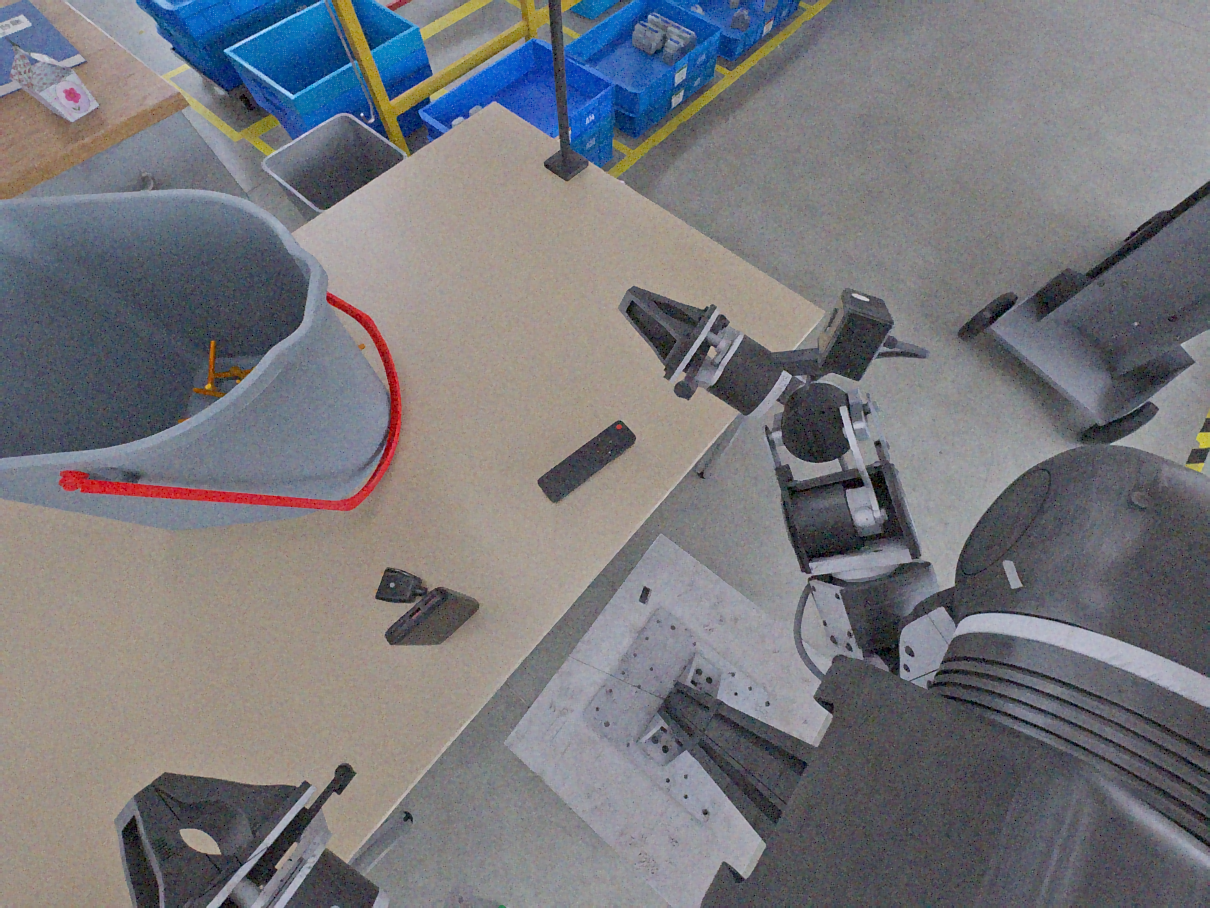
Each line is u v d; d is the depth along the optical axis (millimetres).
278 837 285
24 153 874
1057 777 121
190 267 560
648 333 396
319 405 500
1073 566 176
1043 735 157
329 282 772
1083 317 1512
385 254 796
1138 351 1405
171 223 508
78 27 1020
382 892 285
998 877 116
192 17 1737
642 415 689
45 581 591
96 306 572
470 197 848
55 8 1044
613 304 764
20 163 864
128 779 515
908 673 322
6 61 949
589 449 650
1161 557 165
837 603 374
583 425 682
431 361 719
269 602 585
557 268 790
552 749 779
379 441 642
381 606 585
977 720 155
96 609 579
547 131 1756
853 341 332
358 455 604
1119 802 116
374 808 508
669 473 656
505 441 671
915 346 358
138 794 261
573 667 825
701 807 744
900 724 182
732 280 786
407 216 829
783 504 401
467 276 781
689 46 2070
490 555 610
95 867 486
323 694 548
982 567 215
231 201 480
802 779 217
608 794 757
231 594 588
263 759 523
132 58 983
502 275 783
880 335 324
